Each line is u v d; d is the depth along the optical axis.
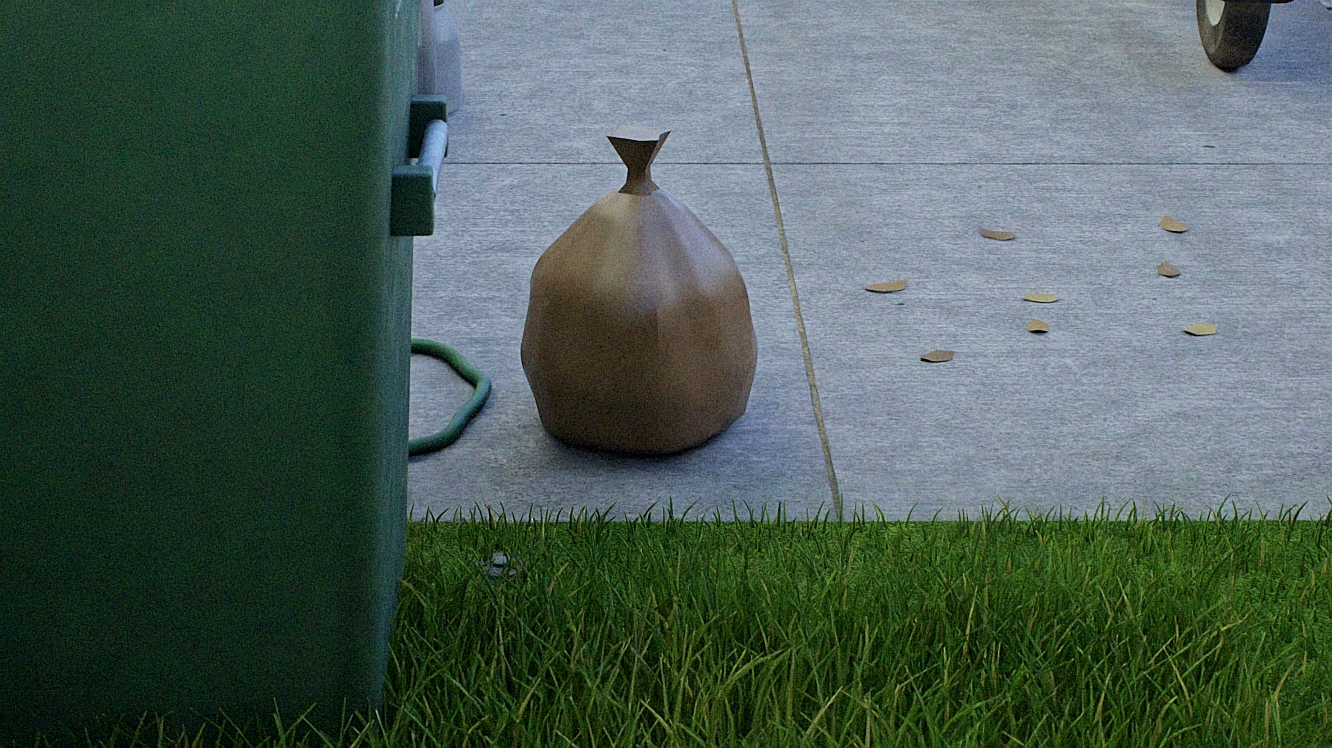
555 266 2.895
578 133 4.328
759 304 3.466
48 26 1.878
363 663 2.161
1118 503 2.813
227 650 2.130
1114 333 3.361
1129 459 2.940
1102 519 2.707
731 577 2.622
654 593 2.584
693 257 2.873
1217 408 3.099
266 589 2.105
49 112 1.908
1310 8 5.342
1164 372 3.219
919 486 2.859
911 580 2.612
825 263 3.643
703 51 4.925
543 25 5.139
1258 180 4.074
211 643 2.127
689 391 2.862
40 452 2.039
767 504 2.808
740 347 2.924
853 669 2.426
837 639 2.349
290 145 1.928
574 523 2.726
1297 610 2.510
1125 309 3.455
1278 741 2.167
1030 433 3.016
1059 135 4.335
